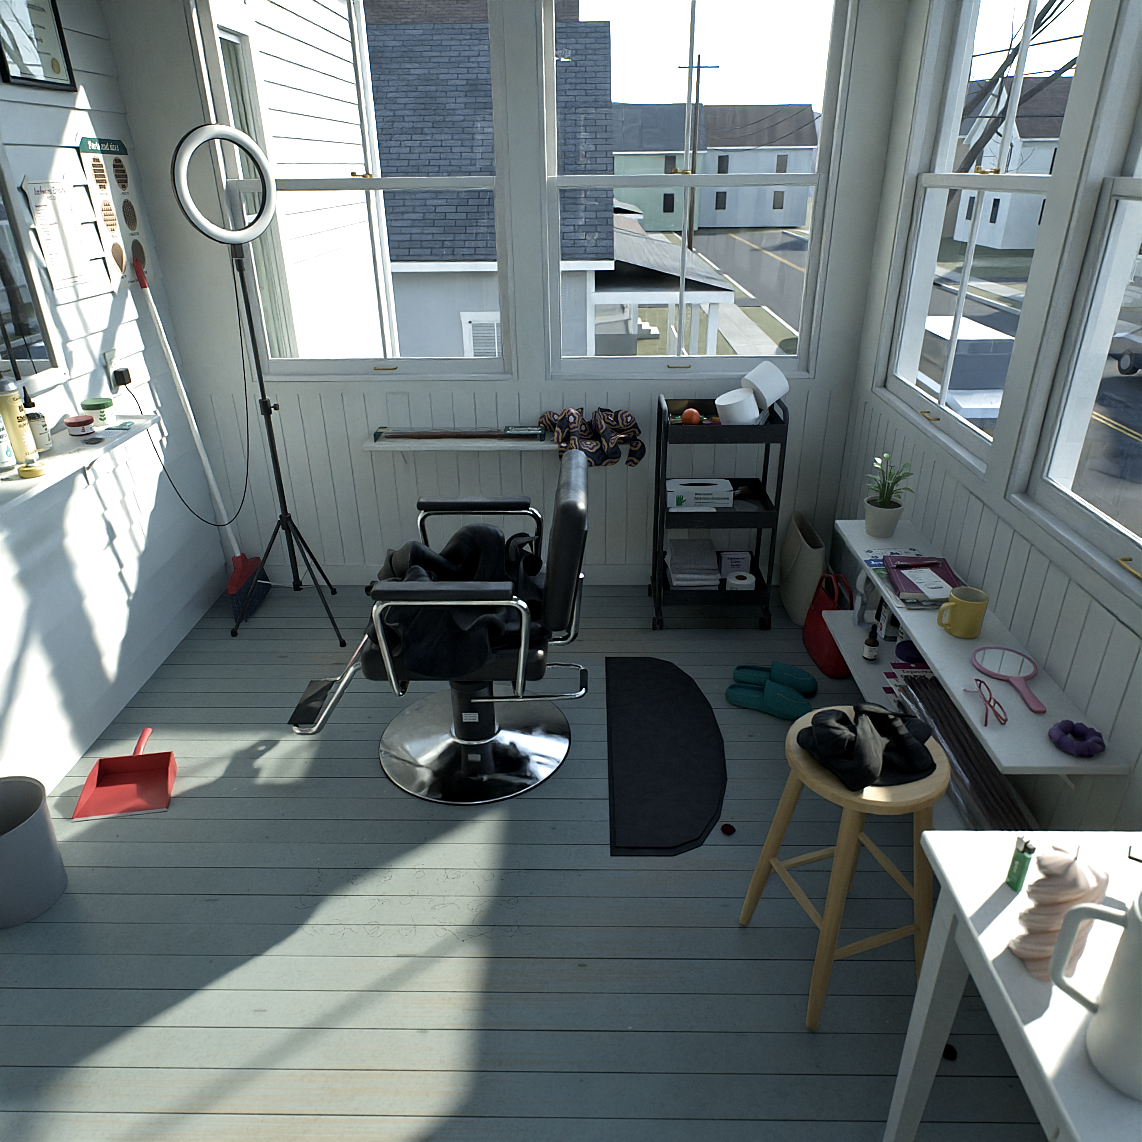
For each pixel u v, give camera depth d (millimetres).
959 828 1787
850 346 2999
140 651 2781
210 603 3292
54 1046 1645
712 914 1919
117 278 2647
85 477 2483
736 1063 1601
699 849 2101
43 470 2011
